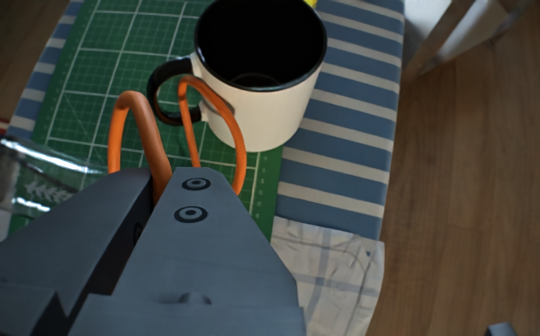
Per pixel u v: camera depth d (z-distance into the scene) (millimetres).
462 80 1470
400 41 413
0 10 1415
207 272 77
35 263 76
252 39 325
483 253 1271
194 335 52
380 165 367
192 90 369
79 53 373
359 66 396
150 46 380
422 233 1276
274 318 57
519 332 1191
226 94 255
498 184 1352
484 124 1421
